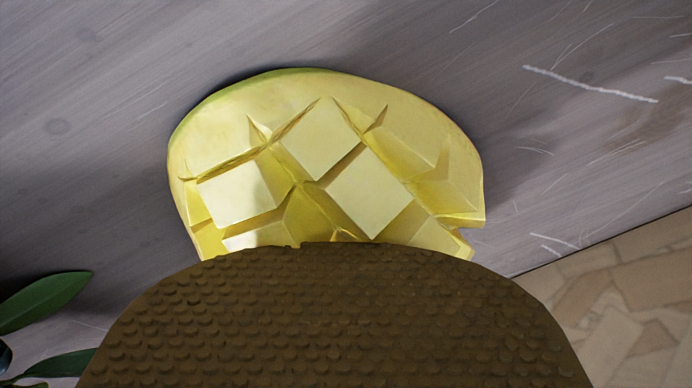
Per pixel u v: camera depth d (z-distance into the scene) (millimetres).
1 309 226
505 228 269
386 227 192
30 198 201
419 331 141
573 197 259
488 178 238
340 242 181
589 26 187
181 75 174
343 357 133
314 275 164
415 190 200
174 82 175
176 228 227
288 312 149
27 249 222
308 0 162
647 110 223
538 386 124
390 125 183
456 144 200
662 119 228
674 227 280
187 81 176
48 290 234
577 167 243
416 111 193
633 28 190
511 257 290
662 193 269
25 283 237
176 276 164
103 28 158
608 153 239
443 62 187
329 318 145
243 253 175
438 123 196
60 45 159
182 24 161
